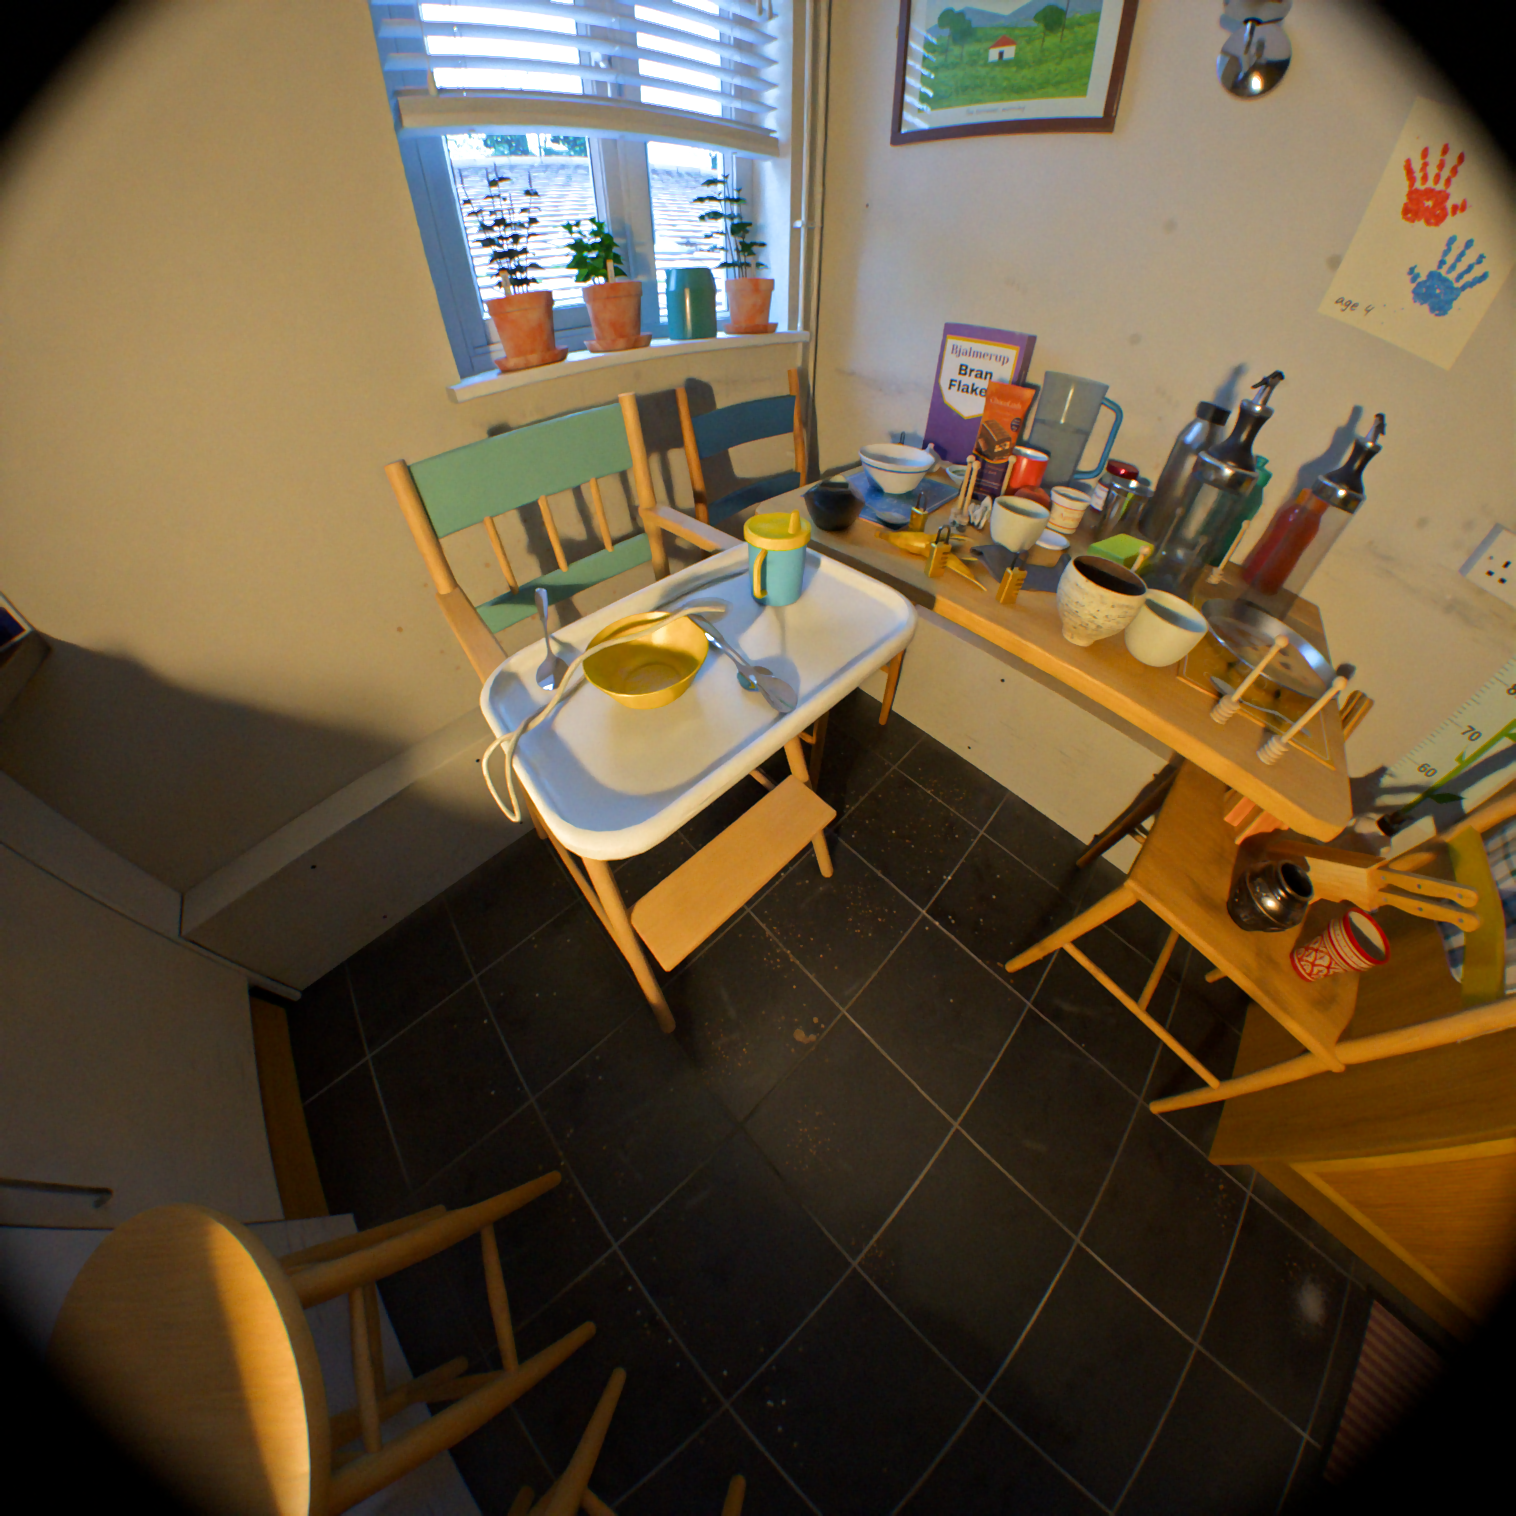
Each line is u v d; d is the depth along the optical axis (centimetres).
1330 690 28.3
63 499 32.6
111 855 51.9
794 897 104.8
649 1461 38.8
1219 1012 77.1
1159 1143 63.4
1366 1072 40.8
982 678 112.8
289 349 45.3
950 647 116.2
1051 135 50.3
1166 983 83.5
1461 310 24.3
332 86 30.3
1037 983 87.7
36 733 38.6
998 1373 44.5
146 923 53.5
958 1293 53.5
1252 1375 33.9
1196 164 39.4
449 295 63.1
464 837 103.0
